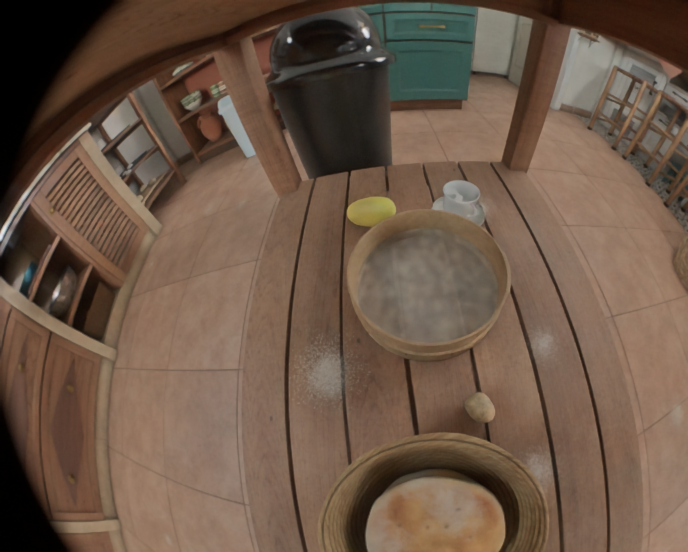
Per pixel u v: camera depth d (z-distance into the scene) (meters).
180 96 0.766
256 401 0.352
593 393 0.352
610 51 0.869
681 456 0.384
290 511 0.267
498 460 0.249
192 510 0.343
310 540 0.245
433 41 0.845
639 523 0.209
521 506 0.238
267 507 0.265
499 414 0.348
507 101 1.522
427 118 1.242
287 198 0.591
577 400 0.349
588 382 0.367
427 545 0.196
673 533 0.241
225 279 0.710
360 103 0.494
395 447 0.253
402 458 0.289
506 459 0.241
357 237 0.511
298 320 0.423
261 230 0.810
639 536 0.192
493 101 1.489
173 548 0.234
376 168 0.636
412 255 0.451
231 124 0.887
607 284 0.688
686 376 0.512
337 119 0.507
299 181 0.618
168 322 0.630
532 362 0.395
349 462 0.320
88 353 0.366
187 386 0.530
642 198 0.971
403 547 0.195
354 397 0.363
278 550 0.226
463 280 0.426
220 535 0.325
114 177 0.455
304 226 0.551
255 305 0.438
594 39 0.772
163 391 0.510
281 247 0.506
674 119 0.726
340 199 0.574
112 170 0.427
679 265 0.702
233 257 0.755
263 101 0.355
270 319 0.424
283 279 0.465
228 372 0.562
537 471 0.300
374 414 0.351
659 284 0.692
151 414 0.464
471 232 0.443
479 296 0.443
